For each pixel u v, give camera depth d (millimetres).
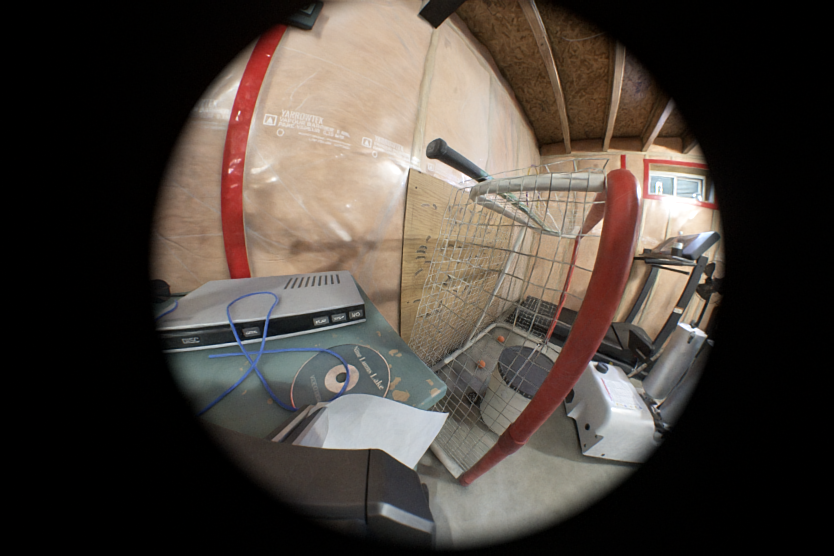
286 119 247
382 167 500
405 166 546
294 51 173
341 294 251
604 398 372
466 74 603
